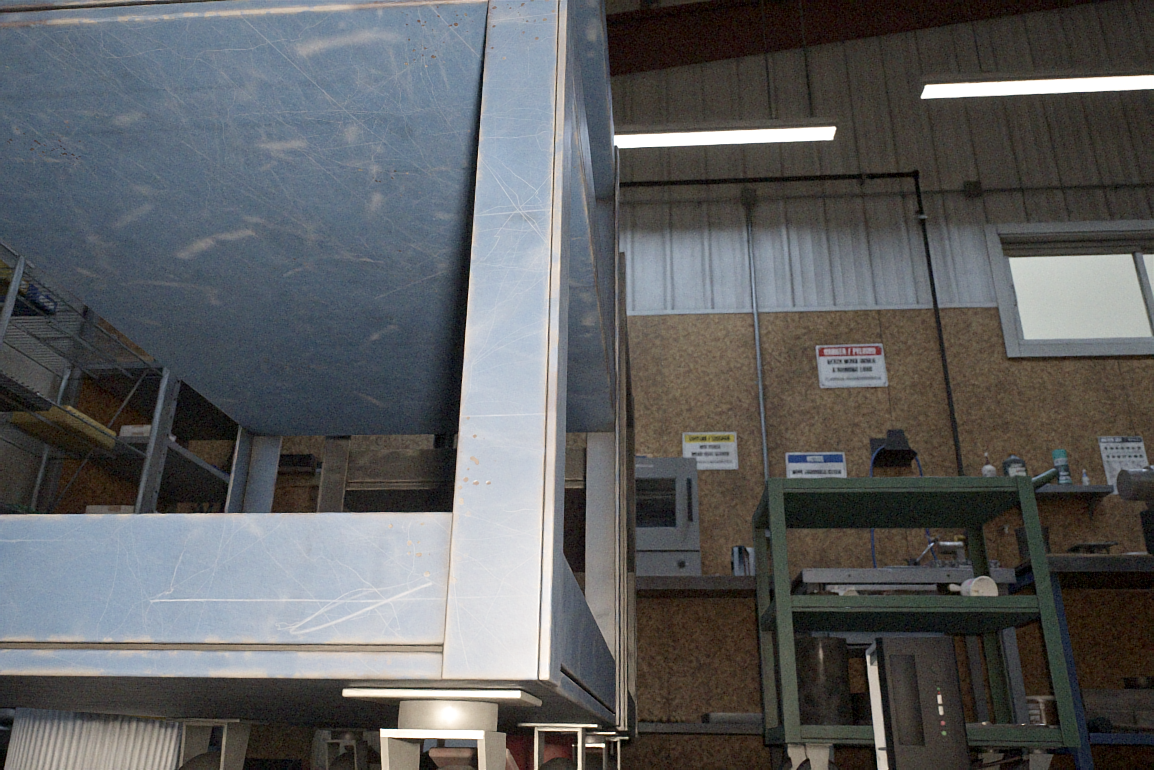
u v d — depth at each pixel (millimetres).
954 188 5307
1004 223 5191
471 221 633
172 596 342
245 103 520
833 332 4999
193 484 4042
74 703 582
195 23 463
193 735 872
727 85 5732
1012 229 5137
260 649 336
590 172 654
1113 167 5273
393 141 551
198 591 342
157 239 662
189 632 336
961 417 4751
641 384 4973
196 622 337
